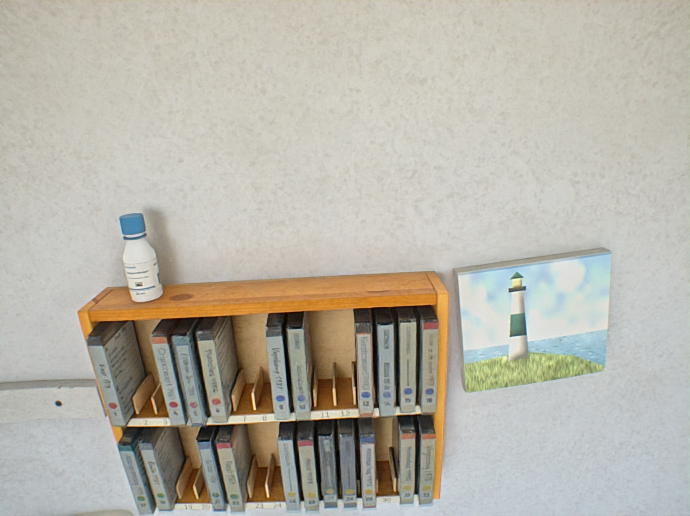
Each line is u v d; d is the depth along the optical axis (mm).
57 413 491
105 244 443
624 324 496
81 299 463
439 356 429
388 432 527
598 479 578
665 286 482
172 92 397
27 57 382
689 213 453
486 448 549
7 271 449
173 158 417
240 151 417
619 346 506
